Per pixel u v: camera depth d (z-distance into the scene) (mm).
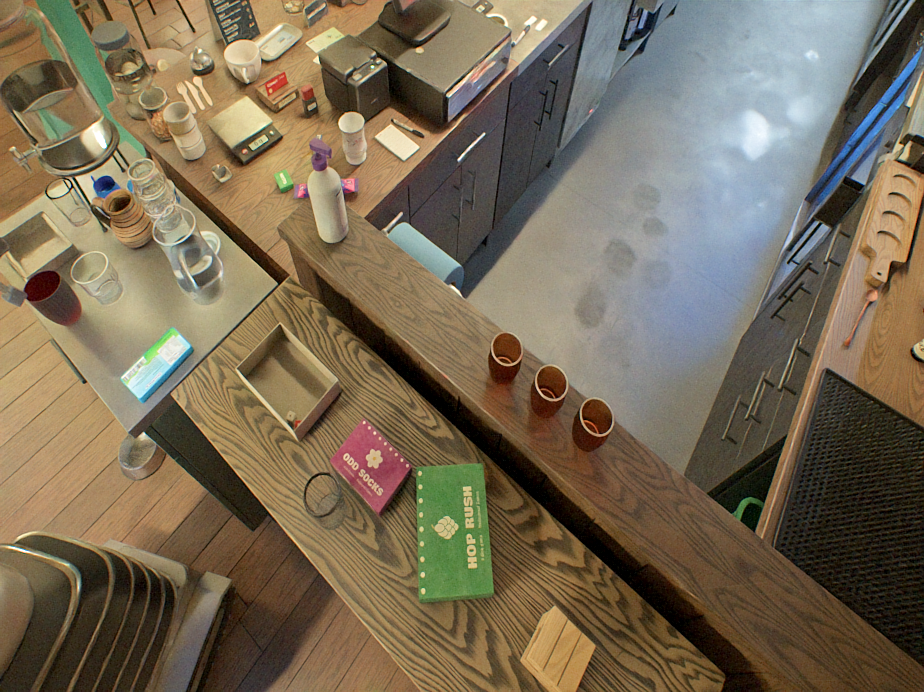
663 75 3207
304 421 894
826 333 1169
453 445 920
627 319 2299
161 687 1447
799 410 1080
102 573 1173
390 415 944
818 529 944
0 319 2203
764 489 1274
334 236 1053
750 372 1704
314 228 1090
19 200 2535
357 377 979
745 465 1286
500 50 1604
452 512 826
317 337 1019
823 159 2865
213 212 1427
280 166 1455
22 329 2181
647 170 2778
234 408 941
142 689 1348
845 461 1010
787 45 3406
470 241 2214
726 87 3165
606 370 2170
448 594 768
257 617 1681
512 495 880
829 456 1007
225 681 1593
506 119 1937
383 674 1616
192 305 1169
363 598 795
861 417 1046
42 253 1227
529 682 748
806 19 3566
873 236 1282
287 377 973
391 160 1480
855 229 1447
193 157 1447
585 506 843
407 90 1556
